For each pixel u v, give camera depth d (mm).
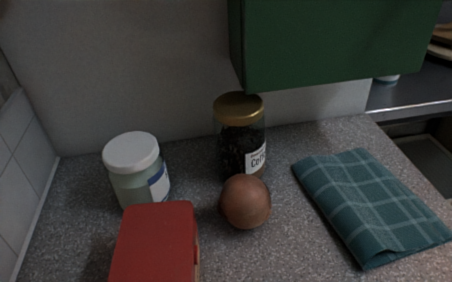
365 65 446
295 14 384
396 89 742
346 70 445
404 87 748
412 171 520
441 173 1337
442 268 389
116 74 515
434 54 834
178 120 590
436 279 379
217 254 418
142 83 533
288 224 450
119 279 318
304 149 575
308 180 493
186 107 576
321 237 431
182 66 528
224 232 445
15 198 431
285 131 618
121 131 581
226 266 404
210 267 404
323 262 403
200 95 567
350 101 636
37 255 428
